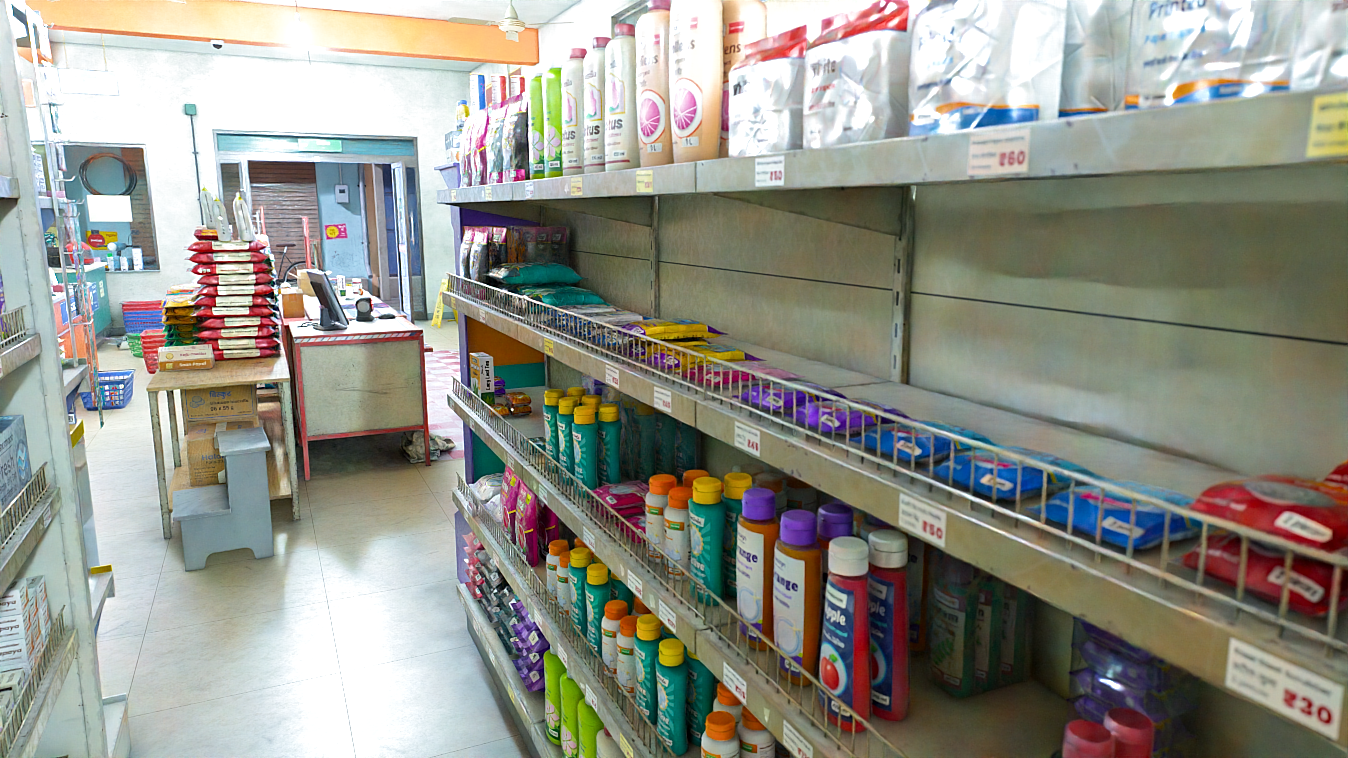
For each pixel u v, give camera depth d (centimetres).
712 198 195.6
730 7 129.1
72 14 762.4
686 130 129.1
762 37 128.8
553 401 211.1
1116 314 105.5
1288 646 56.1
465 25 893.5
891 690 108.9
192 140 1087.7
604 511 173.2
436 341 1036.0
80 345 733.7
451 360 904.3
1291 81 55.2
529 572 240.9
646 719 160.0
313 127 1140.0
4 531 170.3
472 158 254.0
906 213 135.9
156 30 788.1
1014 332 119.9
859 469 92.9
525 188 197.7
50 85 208.4
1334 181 83.8
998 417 116.9
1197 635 59.9
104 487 493.6
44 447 204.7
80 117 1038.9
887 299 143.5
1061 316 112.7
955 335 130.1
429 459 530.5
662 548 158.0
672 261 217.1
